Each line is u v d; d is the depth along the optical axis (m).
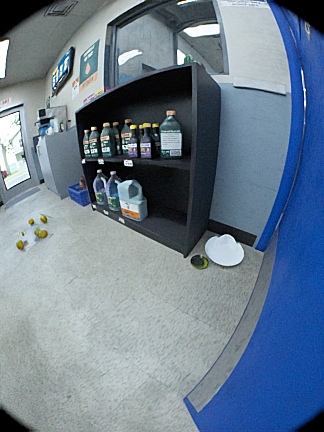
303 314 0.111
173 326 0.478
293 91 0.257
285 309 0.177
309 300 0.116
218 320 0.482
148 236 0.931
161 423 0.126
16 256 0.720
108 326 0.465
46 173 1.569
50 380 0.184
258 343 0.186
